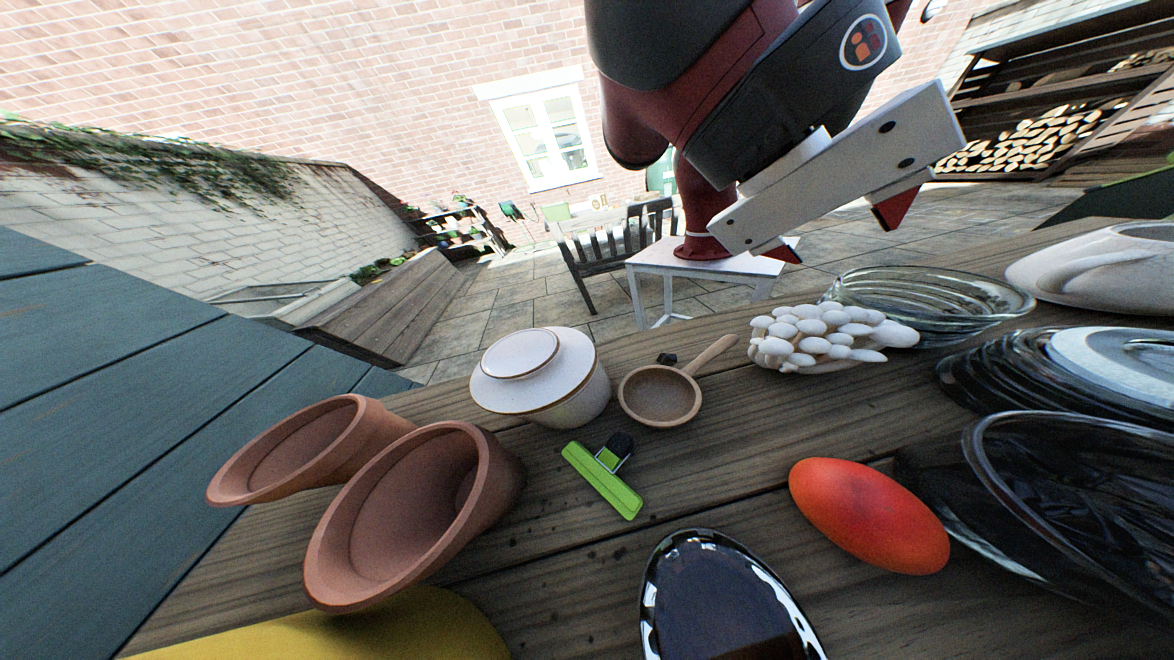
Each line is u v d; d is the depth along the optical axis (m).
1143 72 1.739
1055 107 2.254
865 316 0.164
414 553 0.118
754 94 0.115
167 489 0.261
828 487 0.114
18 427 0.211
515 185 3.463
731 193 0.523
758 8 0.105
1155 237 0.206
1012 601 0.100
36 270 0.247
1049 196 1.996
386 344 1.574
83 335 0.255
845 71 0.099
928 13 2.312
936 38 2.521
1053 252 0.215
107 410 0.250
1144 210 0.421
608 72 0.146
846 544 0.105
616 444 0.166
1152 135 1.973
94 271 0.276
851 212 2.558
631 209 1.098
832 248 1.932
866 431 0.163
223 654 0.070
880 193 0.151
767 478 0.151
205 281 1.388
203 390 0.311
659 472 0.165
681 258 0.677
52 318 0.244
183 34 2.001
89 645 0.201
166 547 0.247
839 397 0.186
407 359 1.684
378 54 2.301
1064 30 1.940
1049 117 2.211
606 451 0.168
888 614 0.103
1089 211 0.464
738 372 0.225
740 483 0.151
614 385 0.239
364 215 2.814
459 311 2.268
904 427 0.161
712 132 0.142
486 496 0.117
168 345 0.302
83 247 1.082
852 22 0.092
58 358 0.238
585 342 0.184
